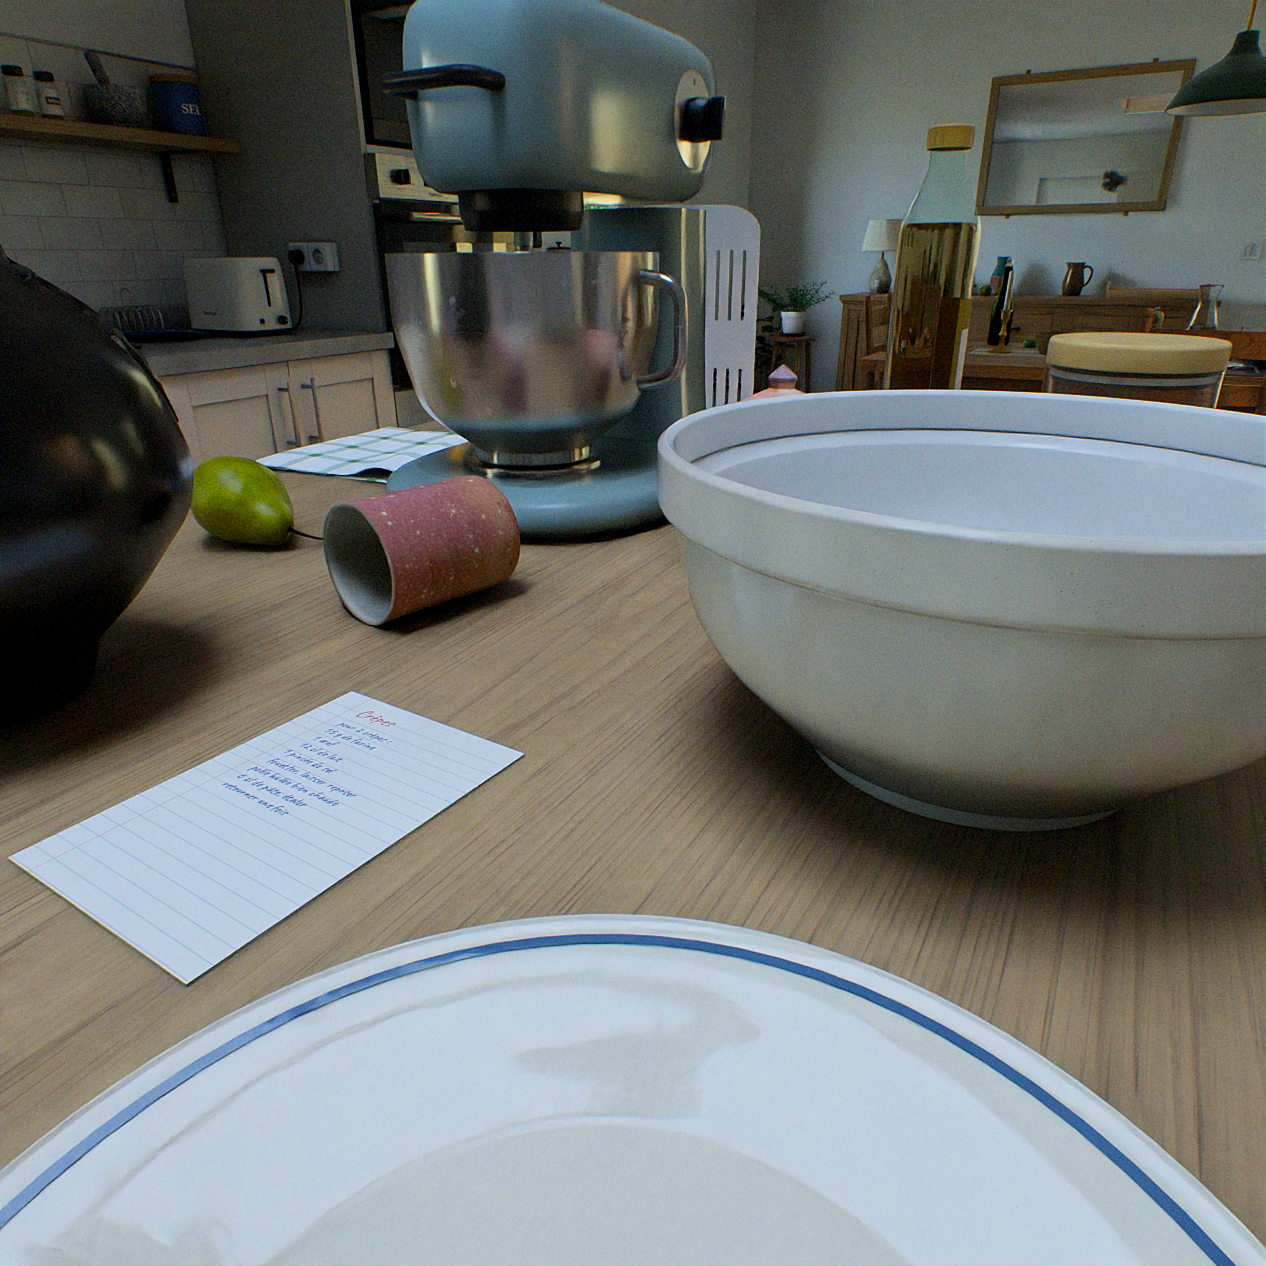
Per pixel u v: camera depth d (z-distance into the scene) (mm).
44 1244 167
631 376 641
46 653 368
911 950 260
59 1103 214
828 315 5674
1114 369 513
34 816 325
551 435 638
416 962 229
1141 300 4429
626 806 328
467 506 496
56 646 369
